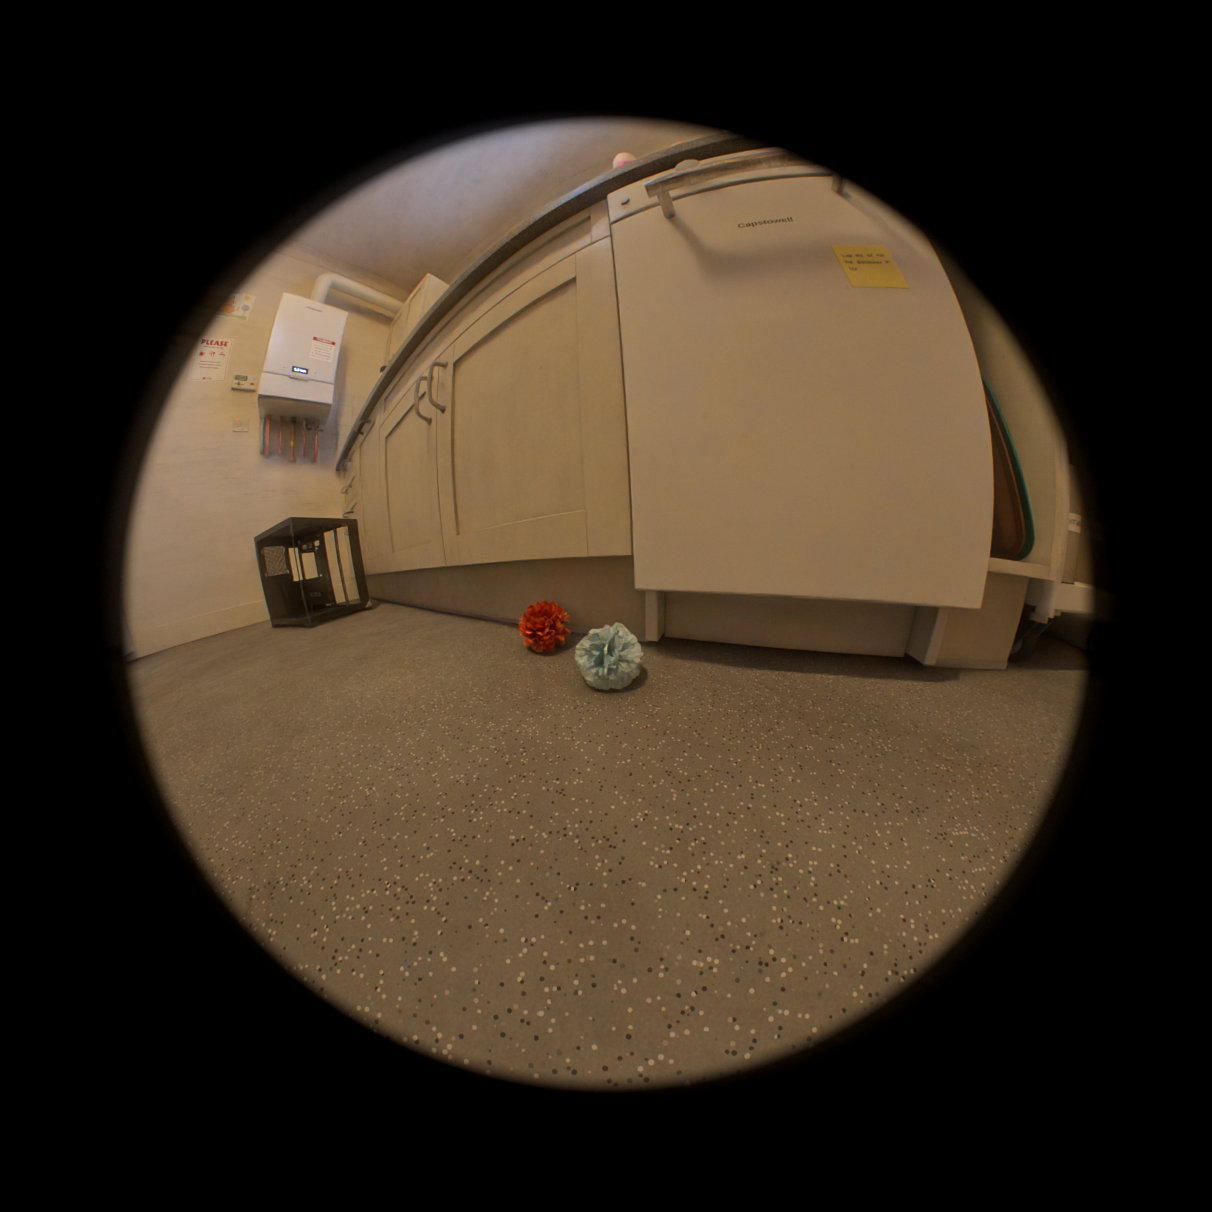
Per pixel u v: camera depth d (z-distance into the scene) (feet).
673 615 1.307
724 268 0.490
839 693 0.688
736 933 0.180
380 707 0.732
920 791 0.268
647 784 0.488
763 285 0.465
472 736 0.643
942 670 0.619
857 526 0.599
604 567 1.359
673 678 0.945
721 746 0.574
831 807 0.333
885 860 0.190
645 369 0.767
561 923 0.219
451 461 1.476
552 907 0.243
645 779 0.502
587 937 0.200
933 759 0.316
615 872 0.303
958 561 0.429
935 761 0.309
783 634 1.063
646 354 0.745
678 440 0.799
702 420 0.742
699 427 0.754
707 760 0.536
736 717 0.678
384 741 0.569
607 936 0.202
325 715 0.625
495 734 0.658
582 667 0.908
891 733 0.451
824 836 0.283
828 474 0.605
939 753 0.321
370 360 3.112
